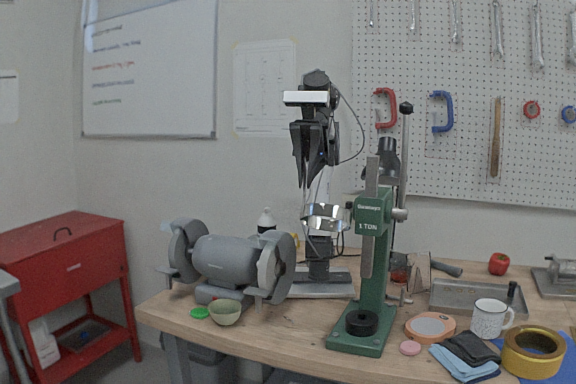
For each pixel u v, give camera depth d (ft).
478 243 4.480
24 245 4.831
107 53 6.091
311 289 3.743
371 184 2.695
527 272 4.046
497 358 2.416
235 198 5.636
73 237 5.350
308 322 3.238
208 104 5.487
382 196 2.750
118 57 6.003
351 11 4.548
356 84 4.630
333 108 3.030
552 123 3.813
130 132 6.147
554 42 3.610
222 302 3.296
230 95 5.375
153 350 7.009
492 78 4.006
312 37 4.798
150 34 5.674
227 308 3.297
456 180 4.387
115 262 6.205
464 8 3.958
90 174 6.780
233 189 5.622
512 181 4.125
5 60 5.096
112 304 7.239
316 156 2.749
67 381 5.859
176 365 3.501
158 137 5.980
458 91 4.191
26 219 5.940
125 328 6.821
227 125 5.475
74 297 5.331
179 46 5.506
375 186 2.687
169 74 5.656
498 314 2.725
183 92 5.613
